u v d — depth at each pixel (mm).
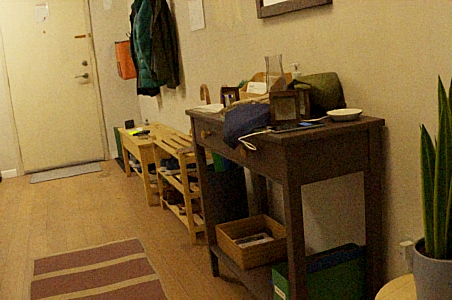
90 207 3571
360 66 1436
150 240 2788
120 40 5163
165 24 3349
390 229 1426
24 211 3634
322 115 1528
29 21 4786
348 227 1661
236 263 1955
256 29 2105
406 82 1248
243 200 2406
